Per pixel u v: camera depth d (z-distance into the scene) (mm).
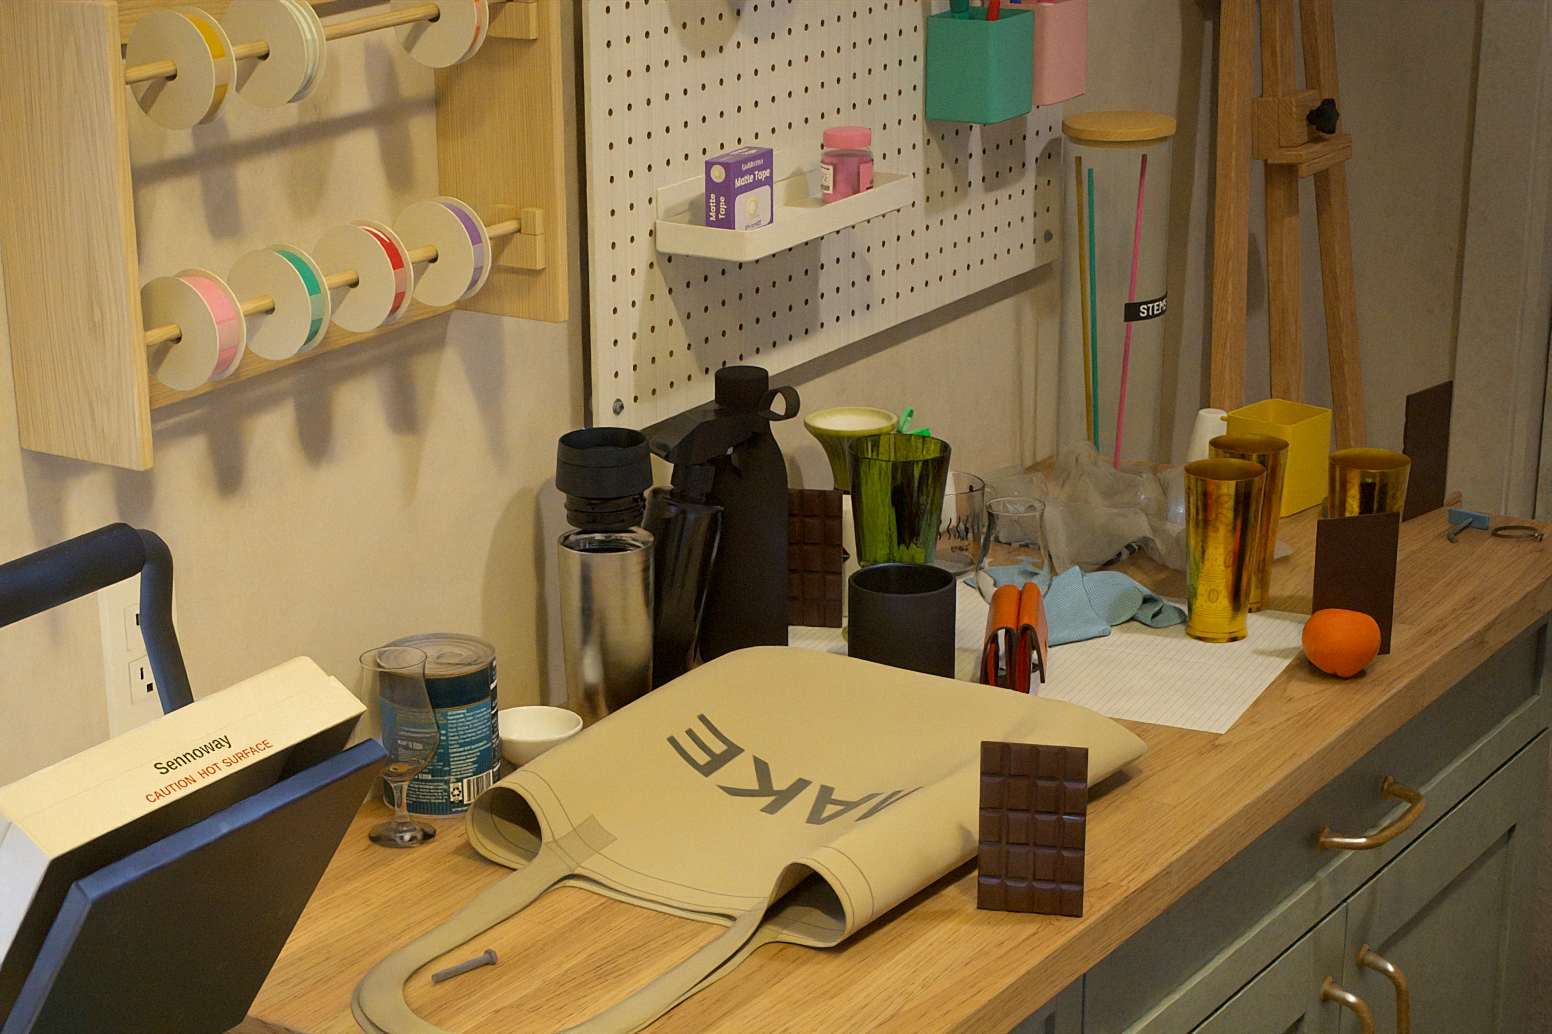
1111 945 2104
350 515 2233
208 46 1872
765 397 2452
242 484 2132
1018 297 2987
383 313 2058
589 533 2411
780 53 2528
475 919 2092
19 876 1512
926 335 2857
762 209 2447
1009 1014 1996
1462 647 2557
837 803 2251
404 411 2260
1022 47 2705
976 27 2670
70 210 1862
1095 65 3021
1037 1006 2027
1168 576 2732
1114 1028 2231
